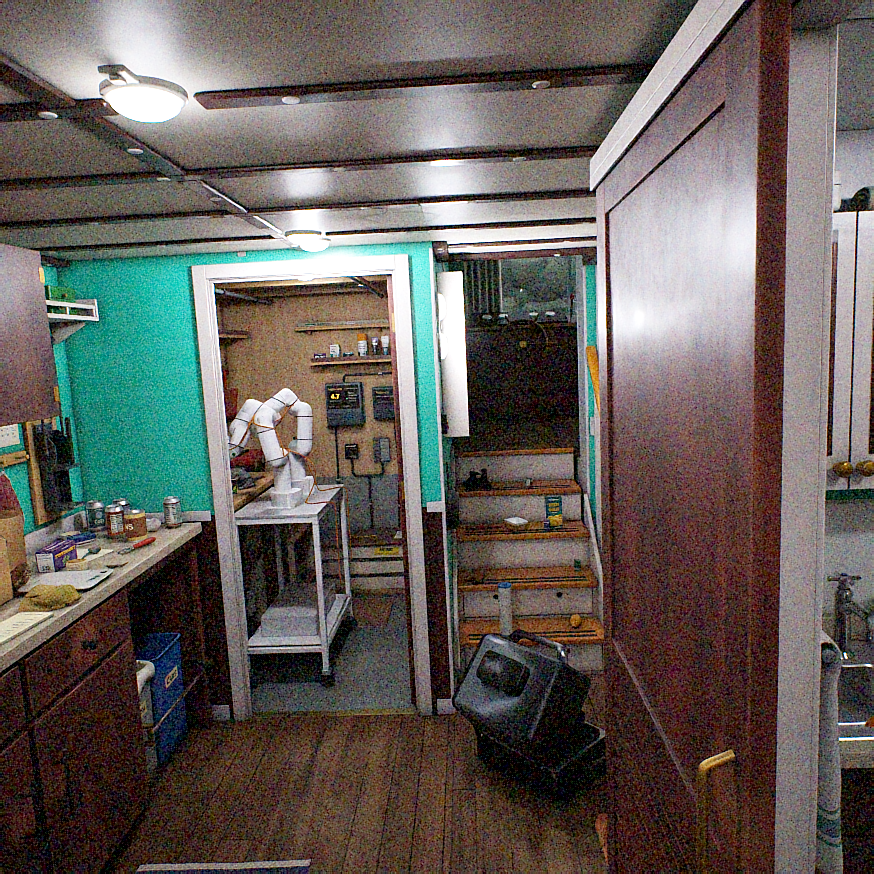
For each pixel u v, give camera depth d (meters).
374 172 1.595
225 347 4.607
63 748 1.840
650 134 1.010
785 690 0.813
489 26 0.893
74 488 2.783
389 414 4.528
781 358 0.678
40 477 2.535
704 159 0.815
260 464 4.478
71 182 1.510
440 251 2.768
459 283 2.965
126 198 1.731
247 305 4.565
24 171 1.450
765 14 0.636
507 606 3.207
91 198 1.713
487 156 1.472
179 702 2.795
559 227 2.485
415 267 2.678
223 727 2.904
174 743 2.736
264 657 3.560
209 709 2.894
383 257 2.664
